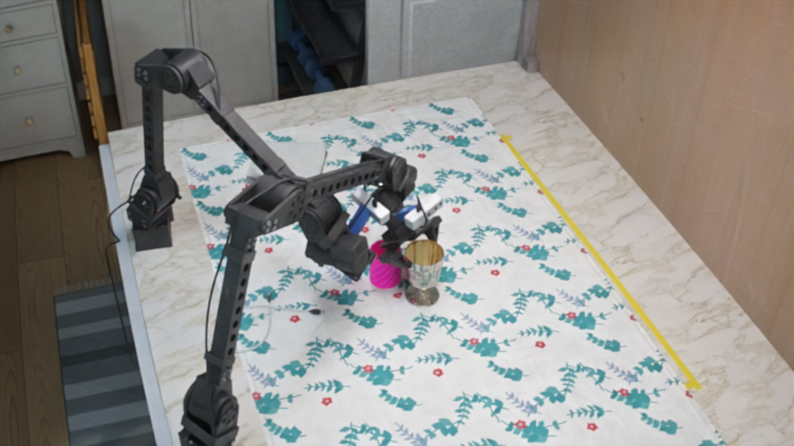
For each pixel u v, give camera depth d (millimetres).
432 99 2762
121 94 3767
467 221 2337
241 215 1556
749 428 1846
